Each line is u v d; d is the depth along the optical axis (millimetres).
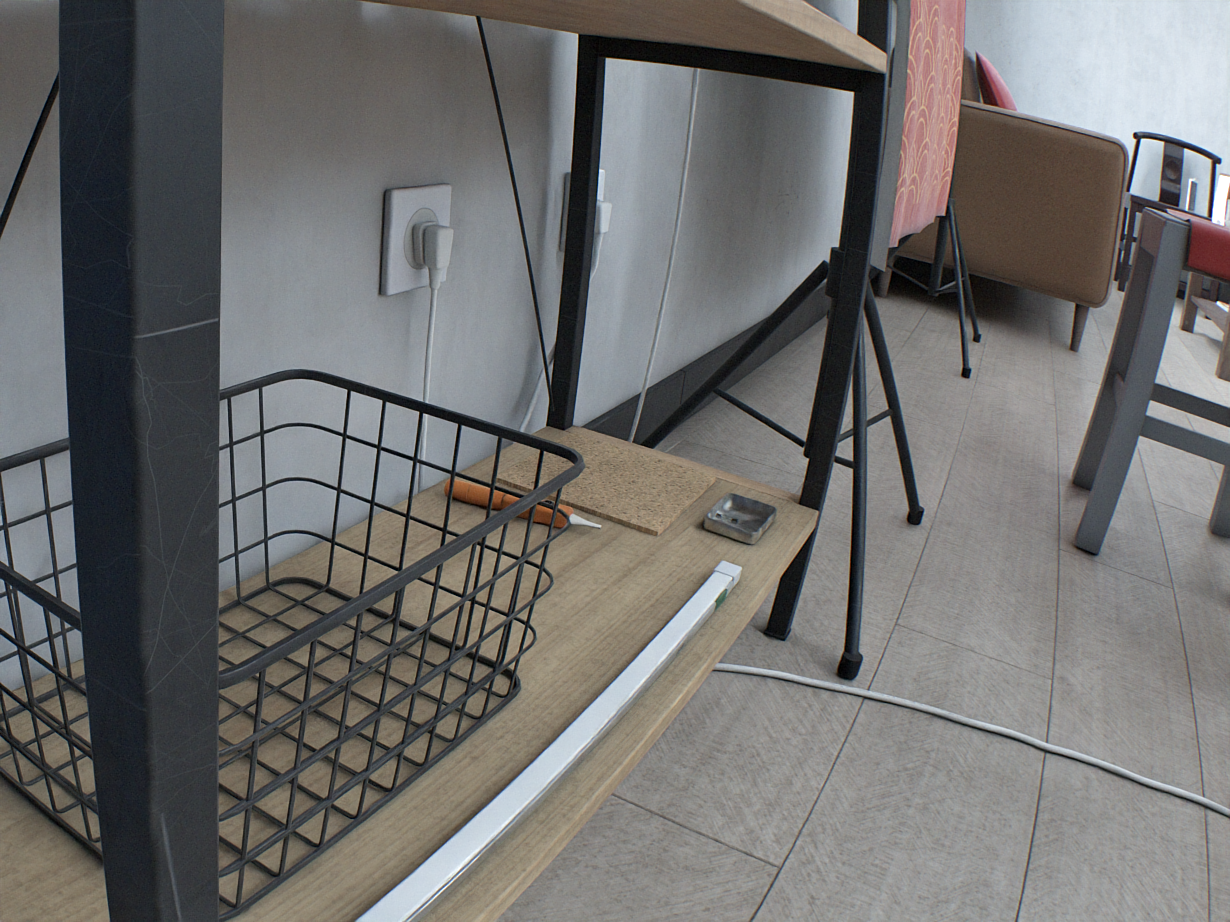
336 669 600
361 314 774
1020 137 1949
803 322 1939
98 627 206
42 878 429
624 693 551
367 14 687
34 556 600
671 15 484
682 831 632
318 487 793
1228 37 2664
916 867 559
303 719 389
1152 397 1068
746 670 810
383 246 769
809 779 669
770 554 733
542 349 931
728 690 791
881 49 664
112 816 225
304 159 681
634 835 633
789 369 1703
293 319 717
